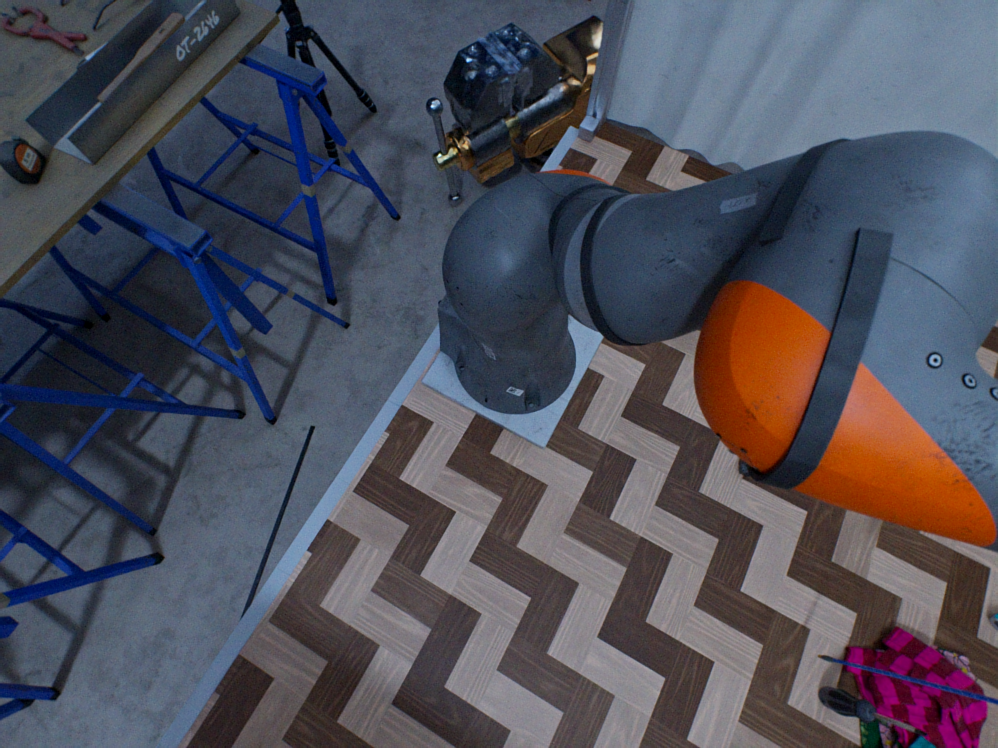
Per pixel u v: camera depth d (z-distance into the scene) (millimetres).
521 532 910
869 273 255
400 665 835
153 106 1124
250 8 1237
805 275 272
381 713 812
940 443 248
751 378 280
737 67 1015
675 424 981
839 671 833
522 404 940
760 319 280
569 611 864
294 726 805
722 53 994
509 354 785
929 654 794
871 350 254
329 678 829
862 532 911
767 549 900
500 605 868
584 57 1710
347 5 2451
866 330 253
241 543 1579
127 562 1451
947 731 745
